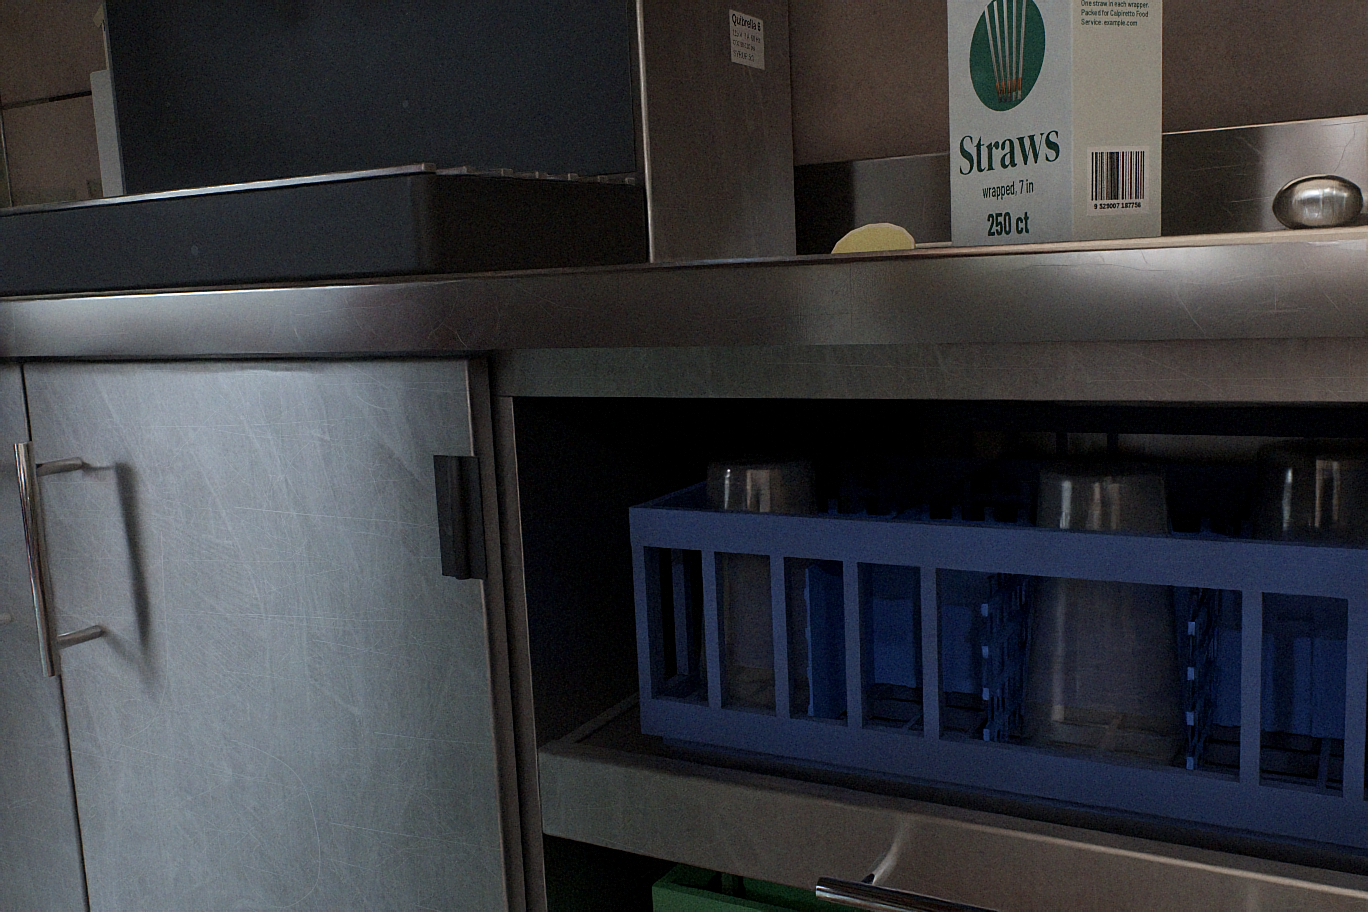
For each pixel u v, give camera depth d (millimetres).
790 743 693
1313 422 988
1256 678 570
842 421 1146
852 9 1329
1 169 2684
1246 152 1133
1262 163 1128
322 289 704
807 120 1372
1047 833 579
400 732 760
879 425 1055
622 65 1006
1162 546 581
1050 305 513
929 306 537
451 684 735
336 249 821
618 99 1012
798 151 1382
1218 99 1174
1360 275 458
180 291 762
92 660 897
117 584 871
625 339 613
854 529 655
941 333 536
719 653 707
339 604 769
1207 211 1155
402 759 763
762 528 681
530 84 1051
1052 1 789
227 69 1215
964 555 628
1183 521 952
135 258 916
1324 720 655
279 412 770
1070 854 571
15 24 1985
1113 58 786
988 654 639
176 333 767
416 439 720
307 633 787
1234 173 1140
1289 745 673
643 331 607
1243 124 1132
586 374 683
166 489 831
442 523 717
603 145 1025
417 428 718
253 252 857
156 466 833
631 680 832
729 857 661
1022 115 827
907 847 610
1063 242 510
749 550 687
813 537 667
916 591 754
